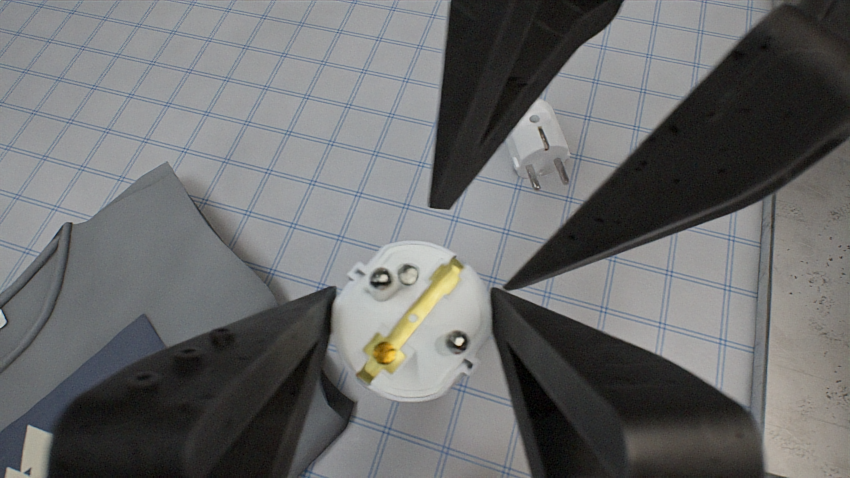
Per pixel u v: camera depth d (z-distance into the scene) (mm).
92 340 297
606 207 101
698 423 71
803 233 306
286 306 120
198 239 308
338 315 134
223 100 393
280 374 100
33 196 367
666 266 317
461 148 127
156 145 379
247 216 349
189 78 404
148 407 70
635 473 68
